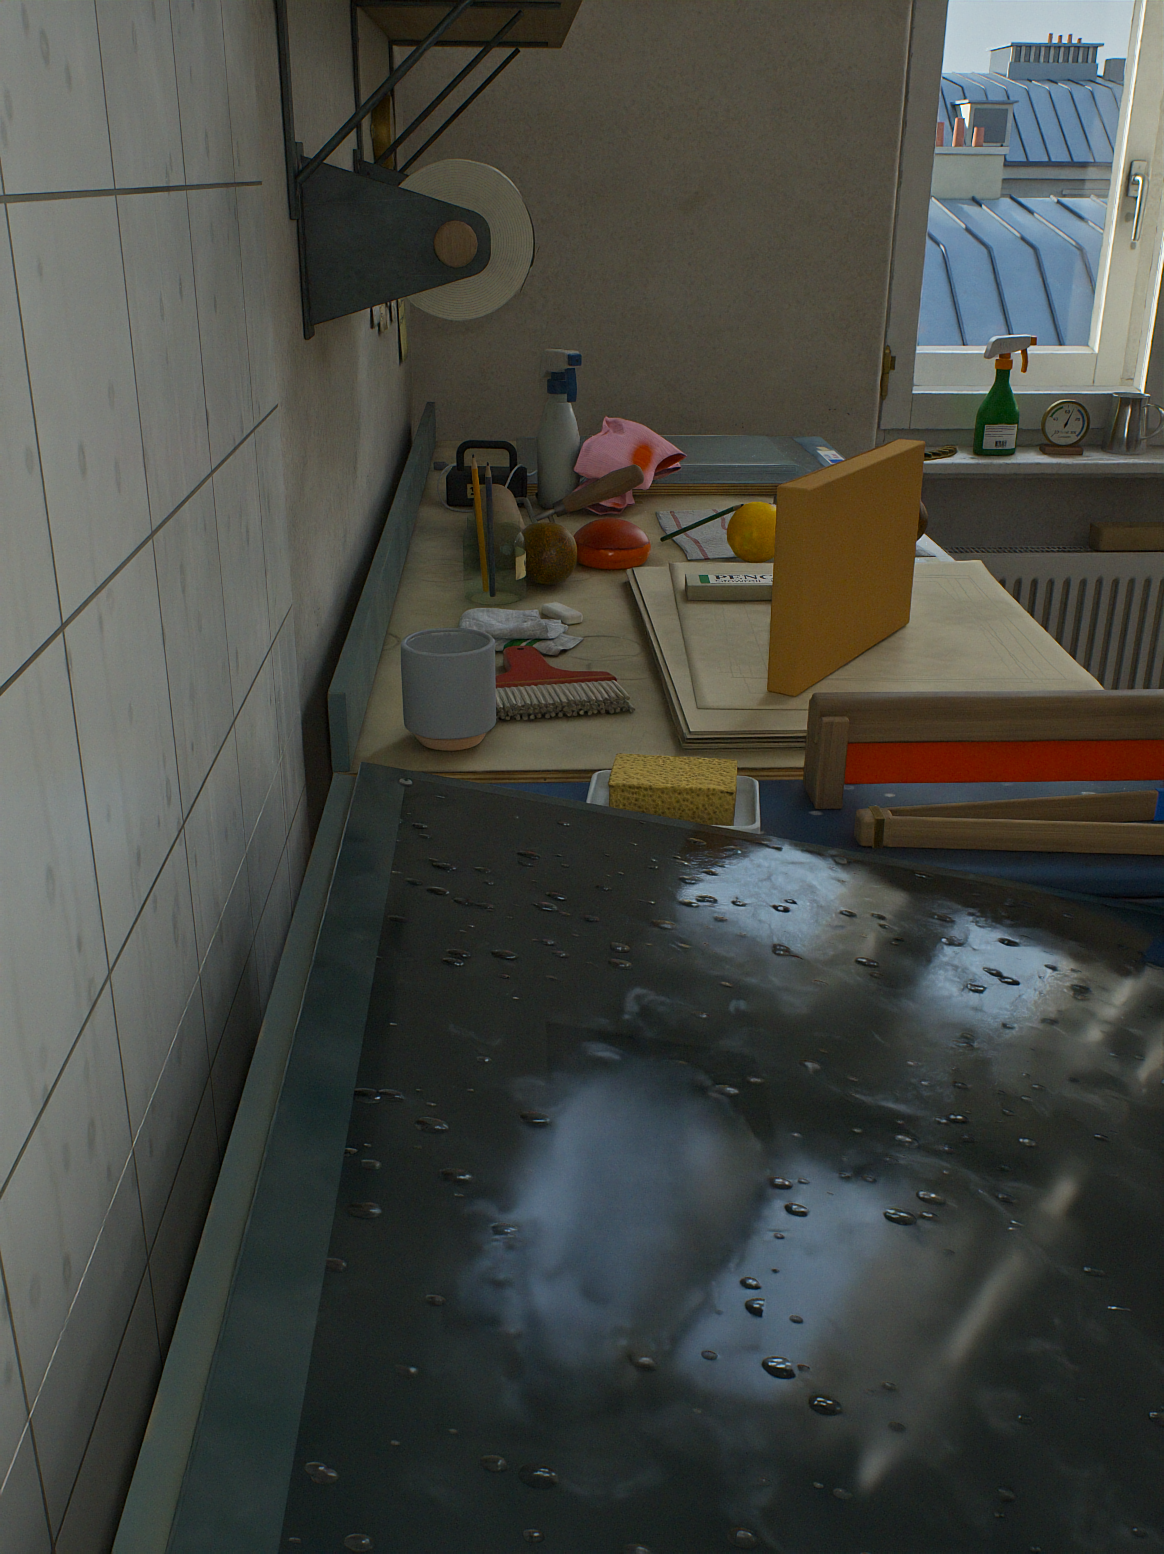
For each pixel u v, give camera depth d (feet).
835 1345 1.825
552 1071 2.248
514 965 2.522
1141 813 3.662
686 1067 2.342
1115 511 9.857
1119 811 3.649
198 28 2.633
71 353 1.847
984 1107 2.429
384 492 6.806
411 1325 1.700
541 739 4.174
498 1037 2.302
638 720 4.324
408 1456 1.530
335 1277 1.745
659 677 4.691
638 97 8.318
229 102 2.919
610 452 6.845
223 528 2.808
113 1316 1.986
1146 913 3.379
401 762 4.005
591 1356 1.717
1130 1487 1.713
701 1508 1.550
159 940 2.267
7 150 1.619
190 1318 1.682
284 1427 1.529
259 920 3.153
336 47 5.085
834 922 2.965
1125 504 9.841
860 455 4.580
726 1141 2.178
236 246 2.976
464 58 8.198
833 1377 1.773
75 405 1.861
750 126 8.405
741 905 2.940
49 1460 1.710
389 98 6.398
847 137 8.452
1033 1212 2.182
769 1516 1.560
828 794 3.711
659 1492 1.558
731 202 8.558
